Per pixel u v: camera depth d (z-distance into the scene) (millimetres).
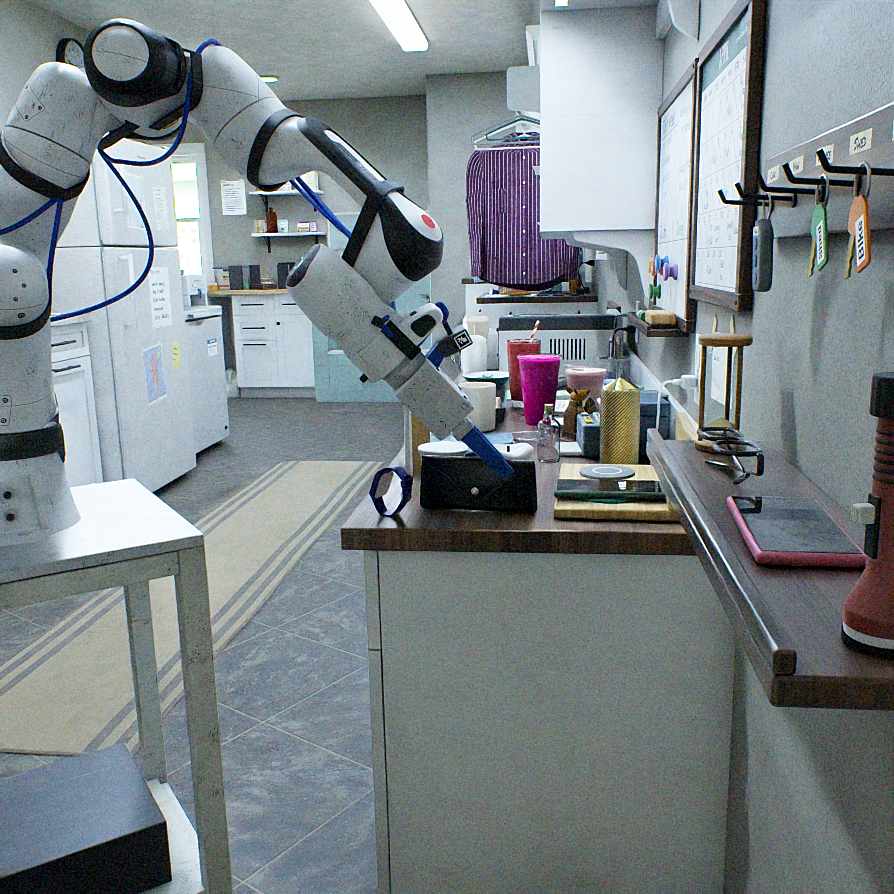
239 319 7287
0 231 1126
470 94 6459
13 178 1118
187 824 1459
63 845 1234
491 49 5730
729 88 1173
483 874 1291
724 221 1204
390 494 1355
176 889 1289
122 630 2744
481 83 6435
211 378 5346
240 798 1876
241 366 7369
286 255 7657
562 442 1710
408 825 1287
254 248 7675
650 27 1926
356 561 3345
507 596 1197
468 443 1183
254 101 1152
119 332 3938
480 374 2557
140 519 1253
